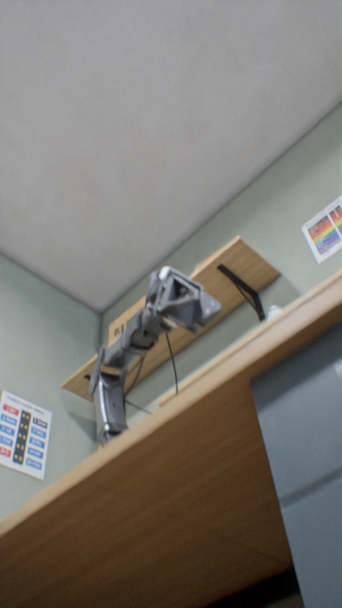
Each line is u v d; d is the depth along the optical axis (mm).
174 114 2028
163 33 1835
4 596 1114
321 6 1820
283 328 667
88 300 2624
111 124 2035
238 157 2170
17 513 933
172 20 1811
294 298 1661
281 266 1793
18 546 971
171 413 750
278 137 2126
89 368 1999
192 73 1932
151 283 1076
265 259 1727
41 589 1107
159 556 1050
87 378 2031
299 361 653
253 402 740
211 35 1852
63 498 872
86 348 2431
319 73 1970
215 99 2002
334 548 500
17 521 918
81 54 1859
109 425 1105
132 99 1977
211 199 2293
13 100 1946
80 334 2462
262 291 1800
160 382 1976
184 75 1935
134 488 870
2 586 1080
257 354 678
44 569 1045
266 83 1978
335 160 1877
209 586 1173
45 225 2314
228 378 700
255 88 1987
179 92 1974
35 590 1108
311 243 1733
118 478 845
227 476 868
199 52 1886
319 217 1772
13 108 1966
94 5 1762
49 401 2054
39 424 1942
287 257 1794
